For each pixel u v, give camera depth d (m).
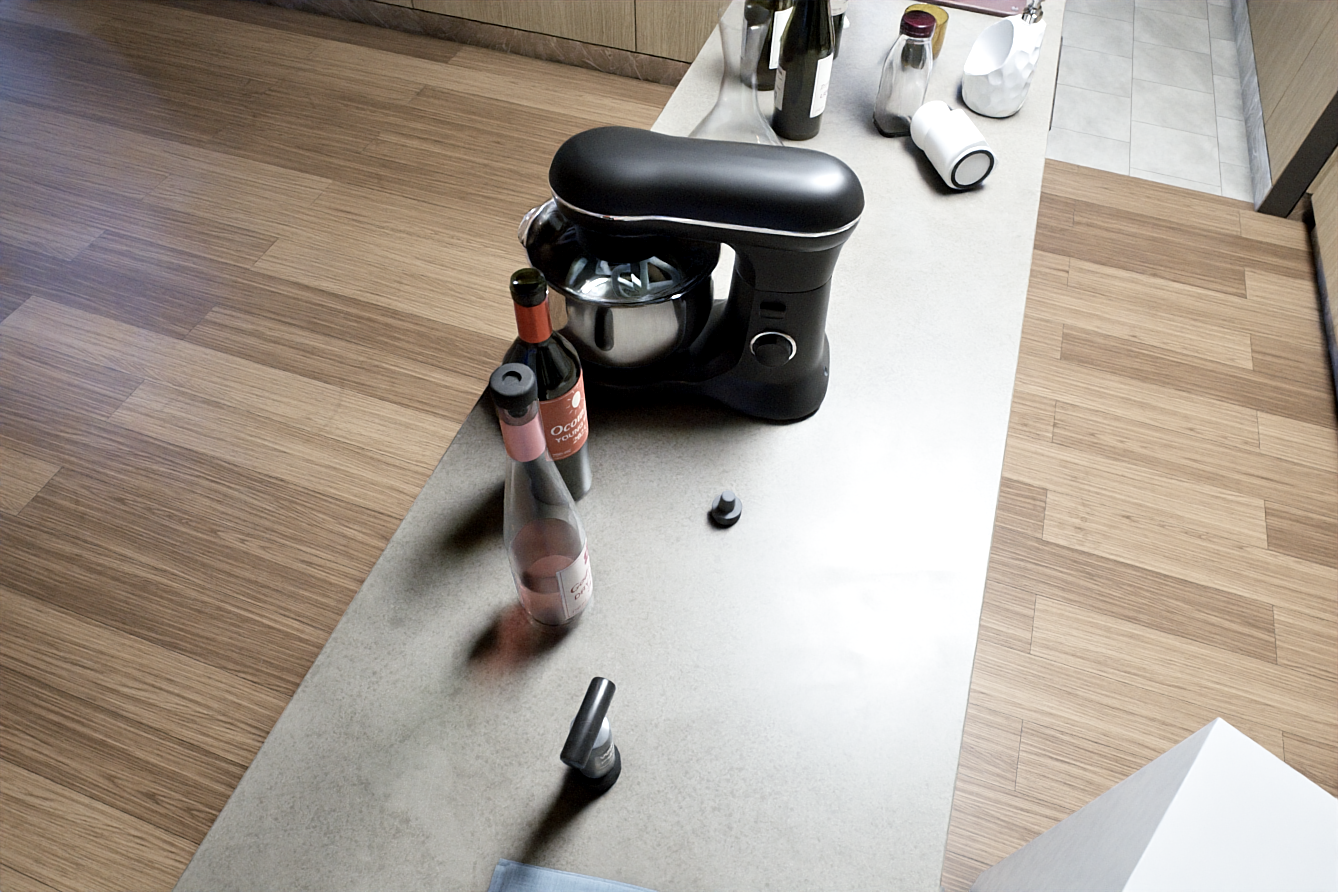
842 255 1.212
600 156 0.847
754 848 0.744
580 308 0.904
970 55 1.441
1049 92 1.481
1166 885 0.790
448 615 0.870
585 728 0.672
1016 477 2.116
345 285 2.470
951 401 1.055
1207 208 2.778
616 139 0.863
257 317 2.386
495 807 0.760
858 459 0.999
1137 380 2.318
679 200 0.843
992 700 1.774
